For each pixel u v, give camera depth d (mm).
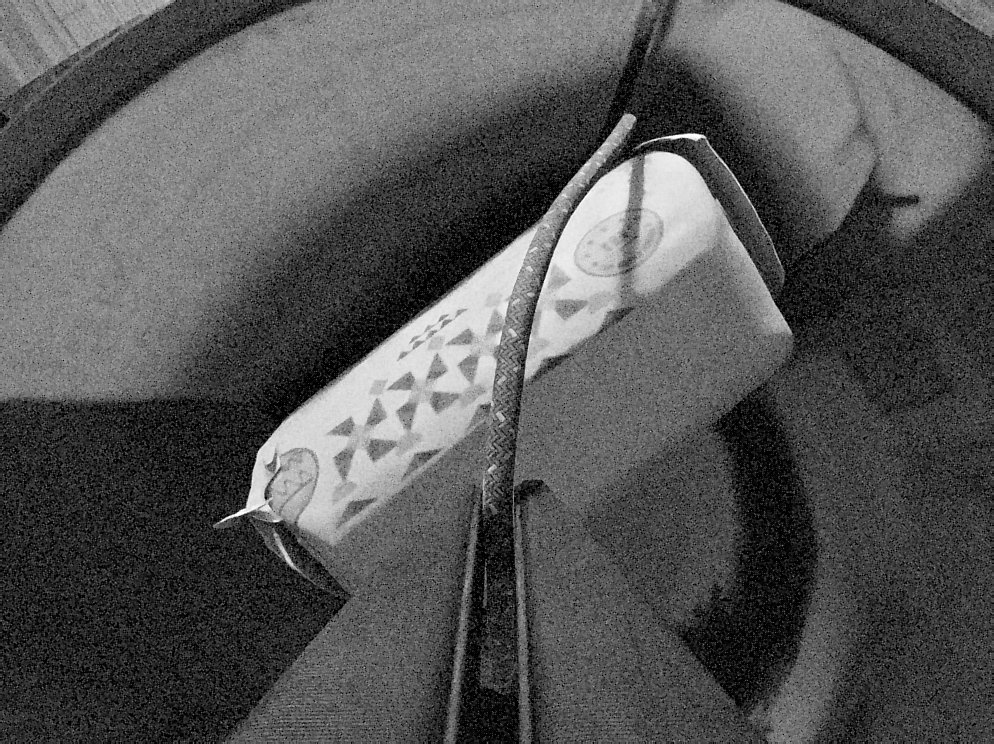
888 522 196
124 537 189
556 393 139
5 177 149
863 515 202
